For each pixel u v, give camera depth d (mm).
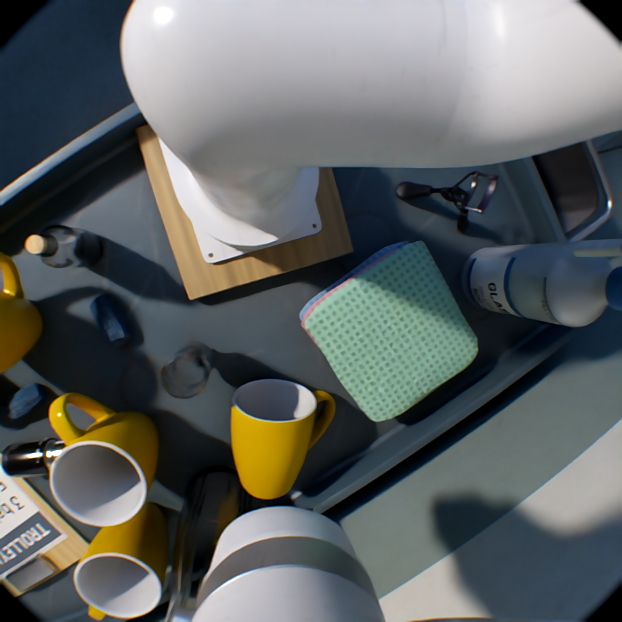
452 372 396
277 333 412
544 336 453
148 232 375
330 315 362
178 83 103
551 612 234
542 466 367
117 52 1162
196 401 407
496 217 437
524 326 464
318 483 442
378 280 364
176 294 388
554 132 110
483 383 441
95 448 366
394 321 373
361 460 439
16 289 325
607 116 91
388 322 372
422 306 374
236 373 410
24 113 1135
